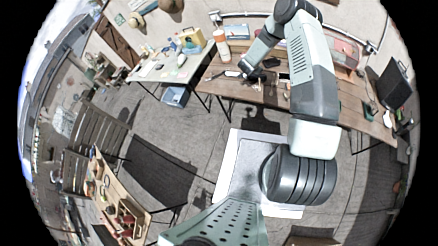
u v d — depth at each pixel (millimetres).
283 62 810
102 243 625
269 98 724
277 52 790
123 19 1043
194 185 1347
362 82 525
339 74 612
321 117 135
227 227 135
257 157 361
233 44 893
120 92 2912
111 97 3067
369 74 534
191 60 1111
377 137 353
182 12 944
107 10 801
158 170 1551
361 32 308
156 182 1484
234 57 962
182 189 1360
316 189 133
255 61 414
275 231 883
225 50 829
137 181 1568
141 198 1432
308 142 149
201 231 110
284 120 1365
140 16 993
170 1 738
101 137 1520
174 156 1574
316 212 823
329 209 766
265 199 302
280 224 905
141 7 872
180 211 1241
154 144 1747
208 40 1208
